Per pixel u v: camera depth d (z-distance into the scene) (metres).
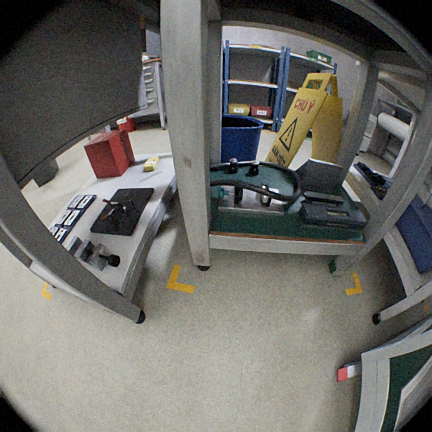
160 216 0.490
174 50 0.110
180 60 0.121
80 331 0.326
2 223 0.062
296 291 0.445
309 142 1.453
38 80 0.059
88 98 0.168
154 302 0.425
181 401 0.240
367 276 0.450
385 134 1.438
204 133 0.197
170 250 0.550
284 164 0.578
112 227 0.392
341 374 0.206
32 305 0.326
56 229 0.384
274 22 0.166
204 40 0.110
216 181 0.396
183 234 0.599
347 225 0.328
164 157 0.702
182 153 0.217
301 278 0.474
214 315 0.406
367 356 0.185
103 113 0.219
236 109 1.513
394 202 0.225
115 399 0.209
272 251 0.376
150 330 0.368
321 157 0.627
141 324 0.376
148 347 0.335
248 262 0.520
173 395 0.250
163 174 0.592
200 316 0.404
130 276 0.332
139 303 0.418
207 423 0.197
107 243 0.370
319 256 0.527
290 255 0.535
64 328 0.316
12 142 0.067
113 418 0.160
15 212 0.078
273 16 0.151
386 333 0.282
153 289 0.452
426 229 0.193
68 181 0.948
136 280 0.355
